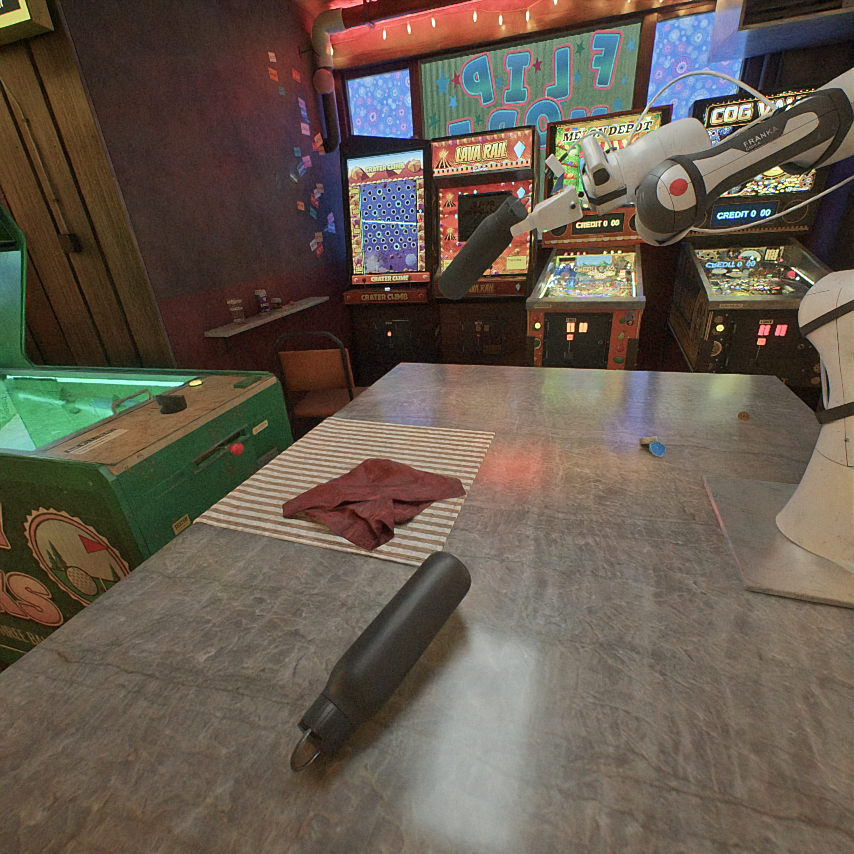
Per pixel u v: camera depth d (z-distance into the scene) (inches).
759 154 23.69
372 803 16.31
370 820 15.85
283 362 87.65
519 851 14.78
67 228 79.77
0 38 65.26
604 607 23.58
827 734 17.30
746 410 44.20
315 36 121.29
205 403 49.27
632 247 117.12
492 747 17.74
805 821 14.95
